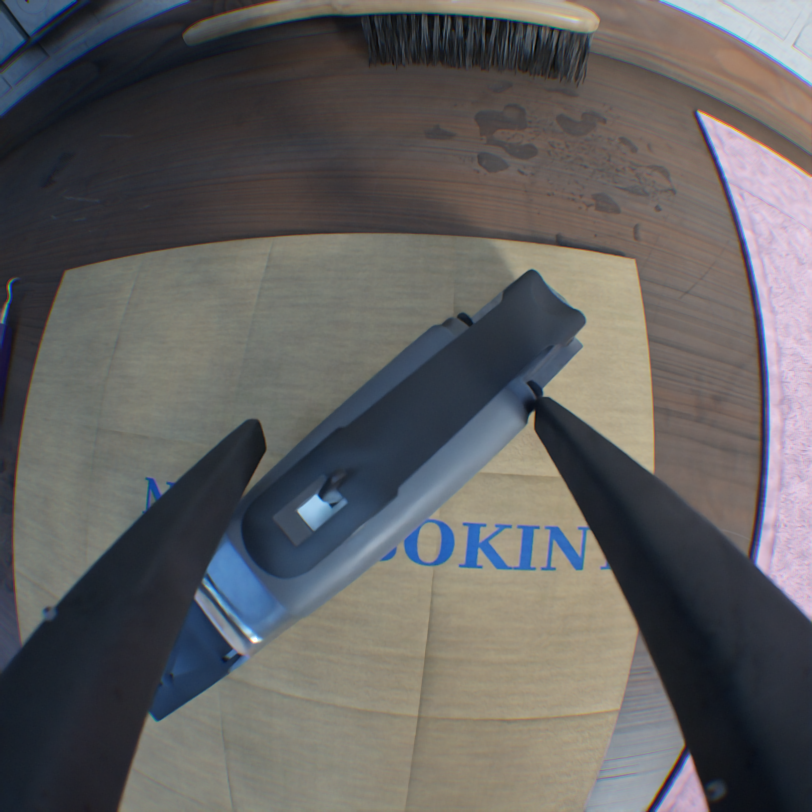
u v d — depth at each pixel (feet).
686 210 0.525
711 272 0.497
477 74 0.629
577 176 0.548
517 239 0.525
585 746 0.353
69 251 0.616
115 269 0.562
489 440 0.326
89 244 0.610
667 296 0.492
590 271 0.491
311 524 0.318
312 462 0.291
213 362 0.500
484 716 0.379
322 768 0.370
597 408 0.451
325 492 0.261
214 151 0.626
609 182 0.543
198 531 0.217
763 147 0.553
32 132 0.850
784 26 0.272
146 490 0.469
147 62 0.723
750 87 0.503
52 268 0.613
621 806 0.322
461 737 0.374
